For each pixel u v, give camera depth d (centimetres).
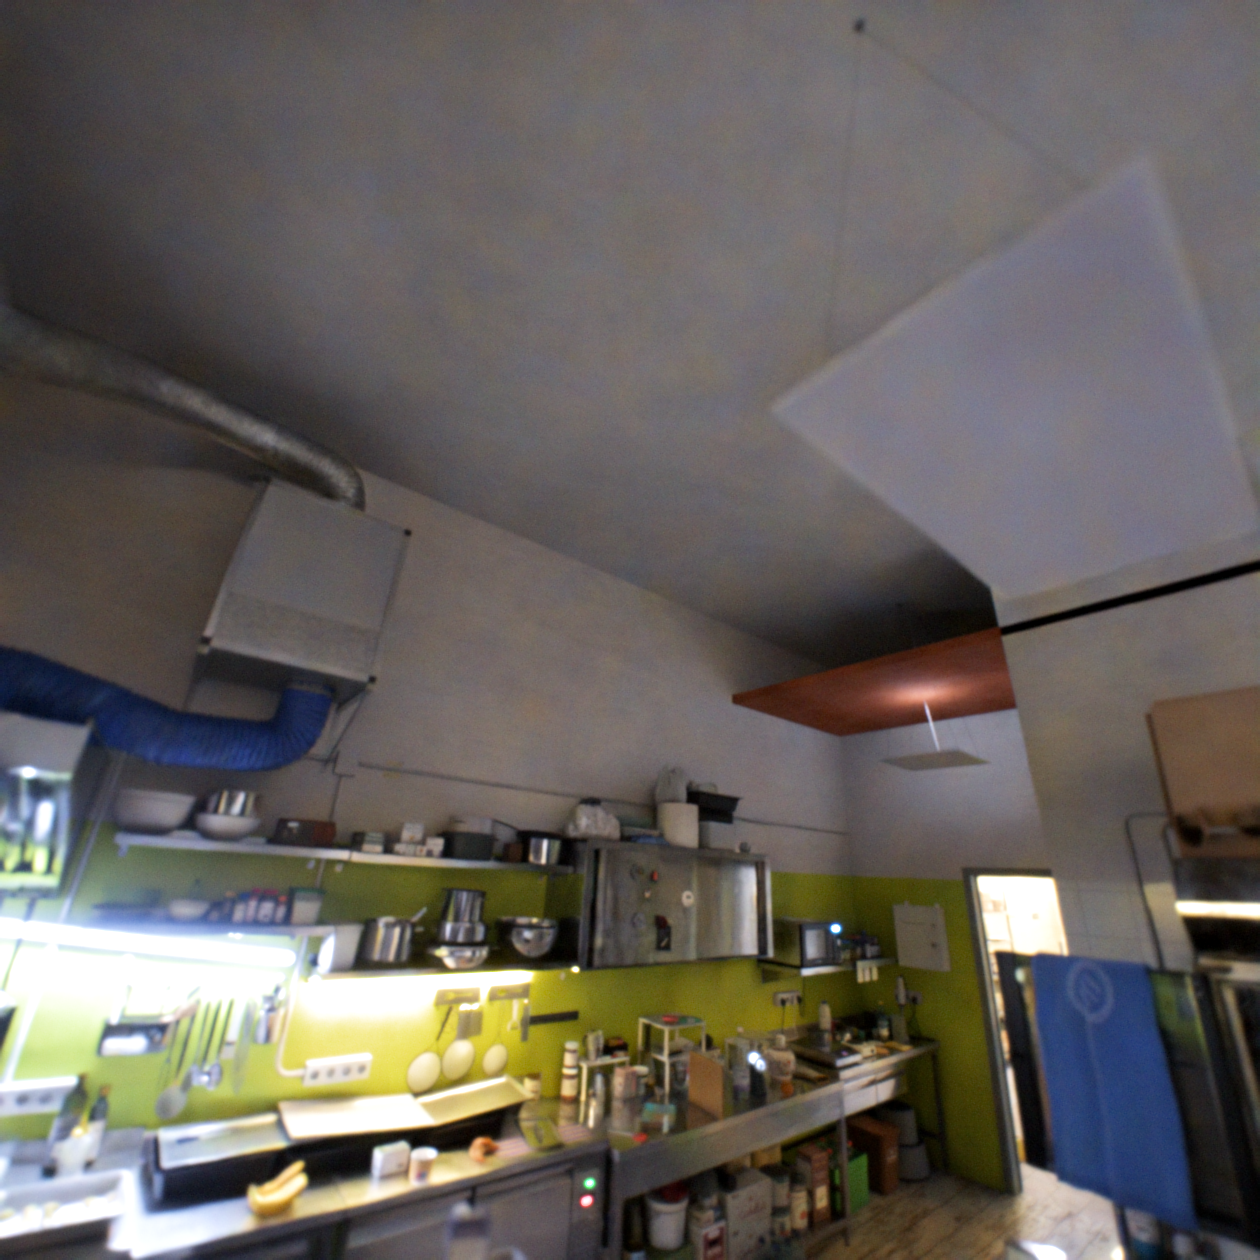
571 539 389.4
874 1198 358.4
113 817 220.7
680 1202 258.3
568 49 151.3
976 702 443.5
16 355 162.8
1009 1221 334.4
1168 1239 202.5
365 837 251.6
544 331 237.1
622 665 415.5
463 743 322.8
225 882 237.7
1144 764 259.6
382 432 299.6
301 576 237.1
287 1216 175.1
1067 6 135.5
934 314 88.1
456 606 344.2
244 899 240.2
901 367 97.9
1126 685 273.6
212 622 211.8
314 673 235.9
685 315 226.6
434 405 279.7
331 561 246.8
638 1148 247.3
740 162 174.9
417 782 300.6
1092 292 82.6
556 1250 220.6
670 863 343.0
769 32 145.5
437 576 341.7
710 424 282.0
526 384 264.5
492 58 153.8
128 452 257.9
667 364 249.6
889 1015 460.5
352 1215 183.7
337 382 268.5
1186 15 134.3
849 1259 297.0
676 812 363.5
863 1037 421.1
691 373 253.4
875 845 512.2
